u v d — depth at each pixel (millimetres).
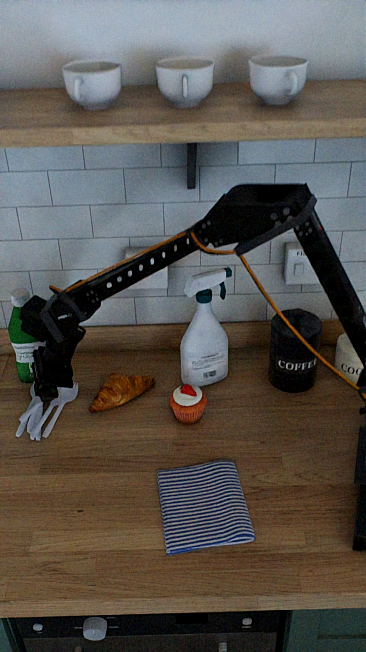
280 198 926
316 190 1258
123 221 1291
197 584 975
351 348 1320
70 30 1088
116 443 1229
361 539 997
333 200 1271
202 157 1215
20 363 1352
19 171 1226
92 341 1457
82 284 1086
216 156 1214
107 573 995
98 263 1347
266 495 1115
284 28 1091
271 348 1316
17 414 1304
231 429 1253
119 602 959
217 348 1315
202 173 1233
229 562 1006
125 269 1067
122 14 1075
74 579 988
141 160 1216
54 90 1124
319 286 1389
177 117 972
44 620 1061
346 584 969
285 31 1094
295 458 1185
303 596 957
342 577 979
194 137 956
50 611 970
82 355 1465
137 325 1438
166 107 1018
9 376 1408
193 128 948
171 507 1091
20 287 1379
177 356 1453
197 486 1130
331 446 1208
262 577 982
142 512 1091
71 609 968
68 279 1369
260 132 953
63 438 1244
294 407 1301
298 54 1116
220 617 1064
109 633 1088
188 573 991
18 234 1304
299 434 1236
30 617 1055
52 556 1023
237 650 1135
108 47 1105
